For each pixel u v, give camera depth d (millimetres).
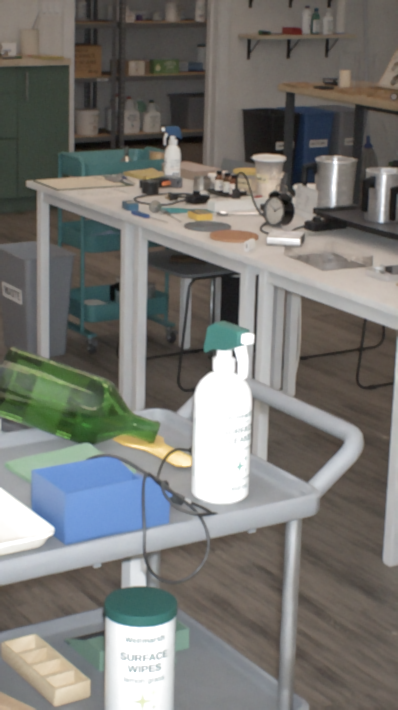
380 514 4504
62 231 6177
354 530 4378
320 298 4259
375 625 3779
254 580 4021
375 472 4855
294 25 10258
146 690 2186
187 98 12159
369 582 4029
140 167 6031
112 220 5247
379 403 5573
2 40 9135
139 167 6028
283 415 5402
